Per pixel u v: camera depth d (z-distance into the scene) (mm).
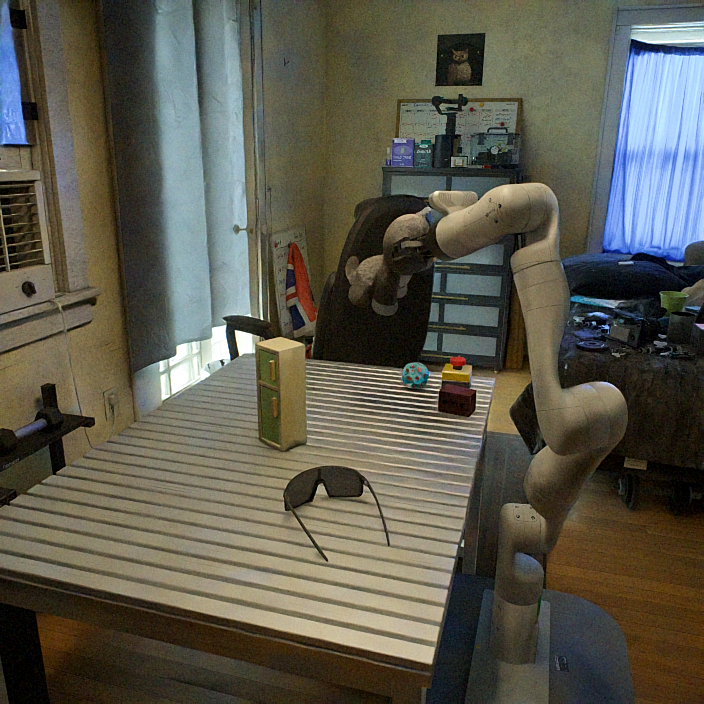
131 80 2165
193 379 2911
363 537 964
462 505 1060
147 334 2385
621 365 2205
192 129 2505
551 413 856
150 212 2309
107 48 2034
